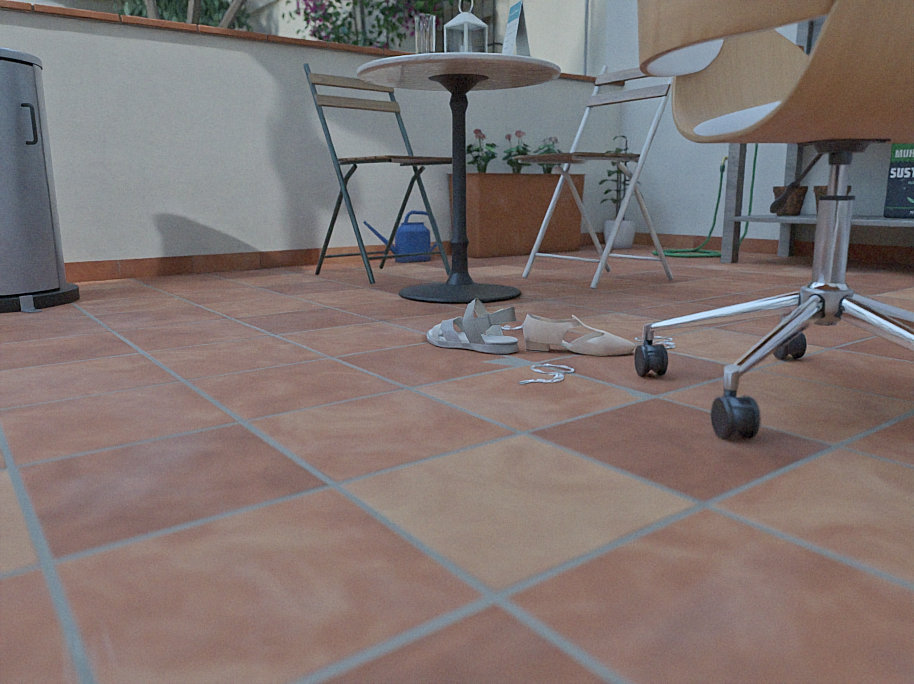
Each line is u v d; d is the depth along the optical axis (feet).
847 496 2.712
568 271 10.265
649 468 2.996
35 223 7.218
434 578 2.160
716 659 1.778
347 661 1.784
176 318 6.630
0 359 5.033
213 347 5.380
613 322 6.301
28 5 8.494
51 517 2.579
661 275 9.727
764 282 8.924
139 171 9.598
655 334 5.768
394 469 3.013
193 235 10.158
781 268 10.489
